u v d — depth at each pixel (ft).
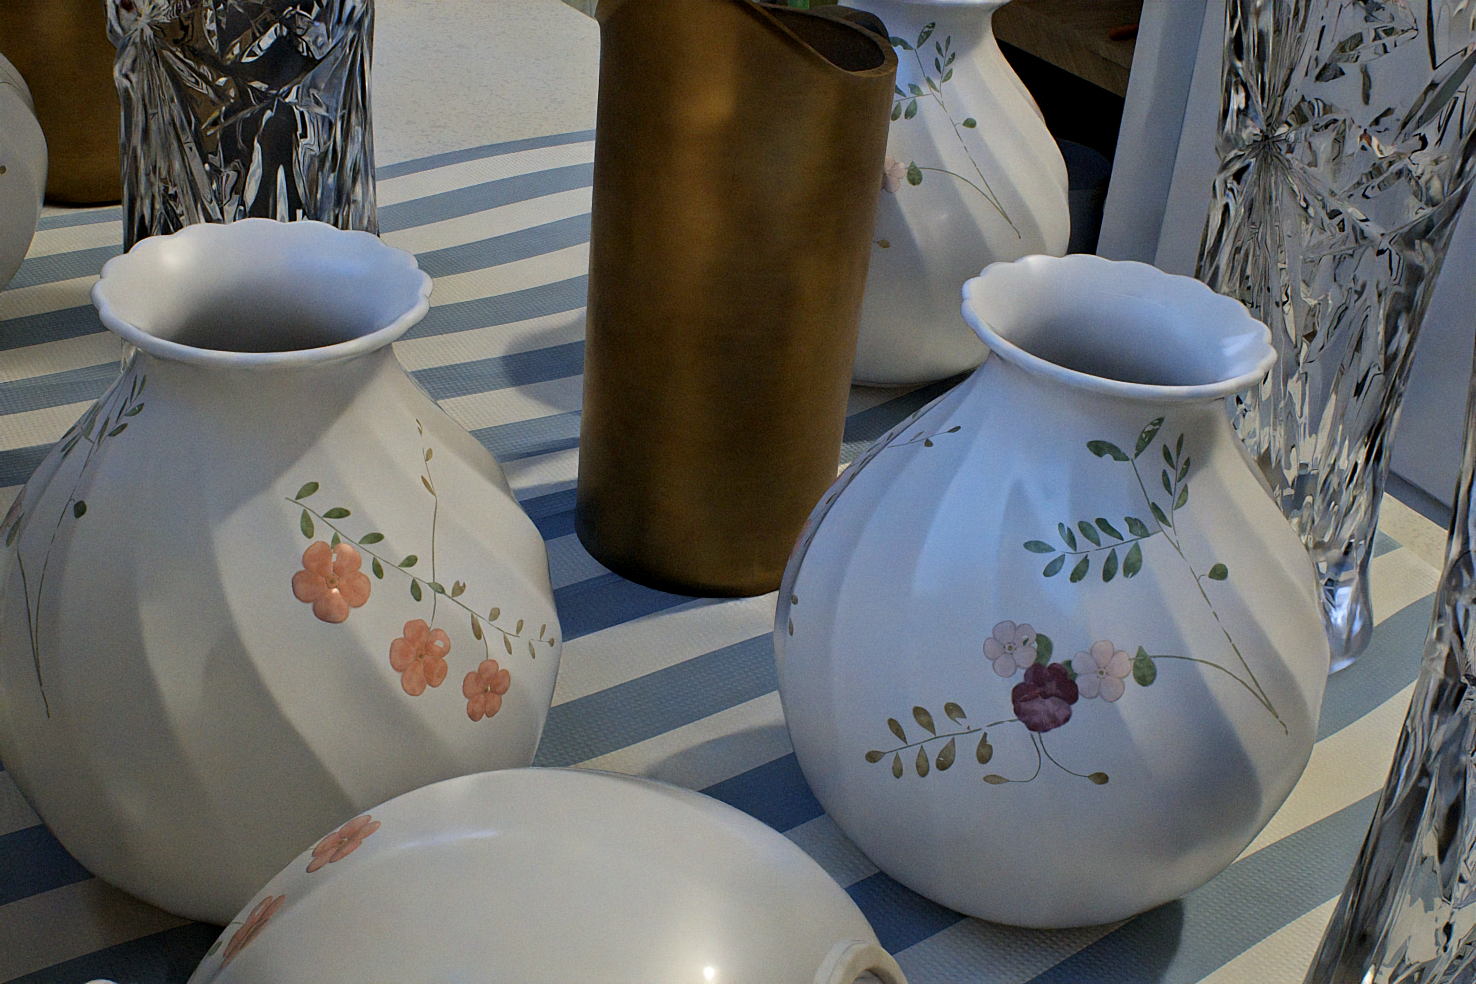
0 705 0.976
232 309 1.033
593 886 0.664
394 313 0.974
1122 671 0.982
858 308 1.358
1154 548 0.993
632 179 1.276
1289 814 1.245
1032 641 0.987
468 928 0.648
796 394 1.337
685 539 1.381
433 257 1.877
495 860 0.673
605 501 1.403
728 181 1.245
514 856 0.674
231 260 1.025
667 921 0.659
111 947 1.047
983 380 1.047
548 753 1.234
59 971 1.026
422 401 1.019
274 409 0.937
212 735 0.925
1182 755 0.994
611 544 1.413
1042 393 1.000
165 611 0.925
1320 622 1.063
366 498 0.956
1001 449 1.019
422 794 0.733
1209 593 0.999
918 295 1.590
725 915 0.670
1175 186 6.373
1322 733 1.327
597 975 0.636
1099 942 1.125
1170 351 1.081
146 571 0.929
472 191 2.028
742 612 1.394
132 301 0.965
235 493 0.935
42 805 0.981
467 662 0.979
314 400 0.944
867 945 0.720
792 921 0.689
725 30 1.189
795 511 1.394
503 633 1.001
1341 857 1.212
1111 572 0.989
